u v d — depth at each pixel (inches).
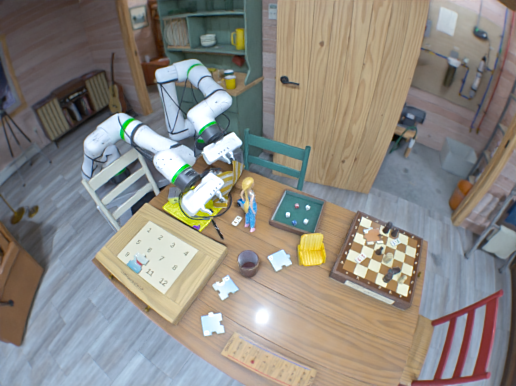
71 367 38.55
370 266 30.97
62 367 37.61
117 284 31.30
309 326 27.68
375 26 44.60
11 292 39.91
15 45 68.22
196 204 34.15
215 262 32.82
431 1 61.47
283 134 76.09
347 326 27.25
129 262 32.25
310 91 62.80
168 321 27.99
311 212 41.05
